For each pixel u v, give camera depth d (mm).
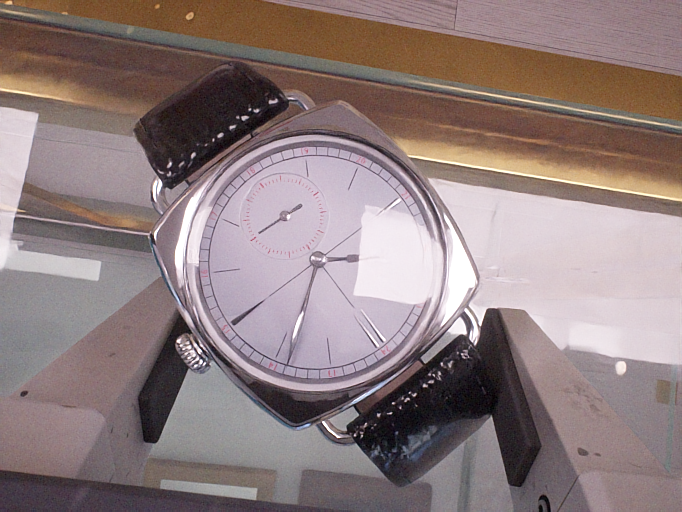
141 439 73
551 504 65
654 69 1215
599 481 56
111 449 62
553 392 74
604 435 67
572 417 69
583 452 63
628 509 53
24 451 51
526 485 73
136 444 71
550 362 81
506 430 78
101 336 73
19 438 52
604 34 1213
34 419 54
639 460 63
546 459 68
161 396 73
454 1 1191
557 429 67
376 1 1176
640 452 65
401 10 1178
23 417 54
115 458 64
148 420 71
